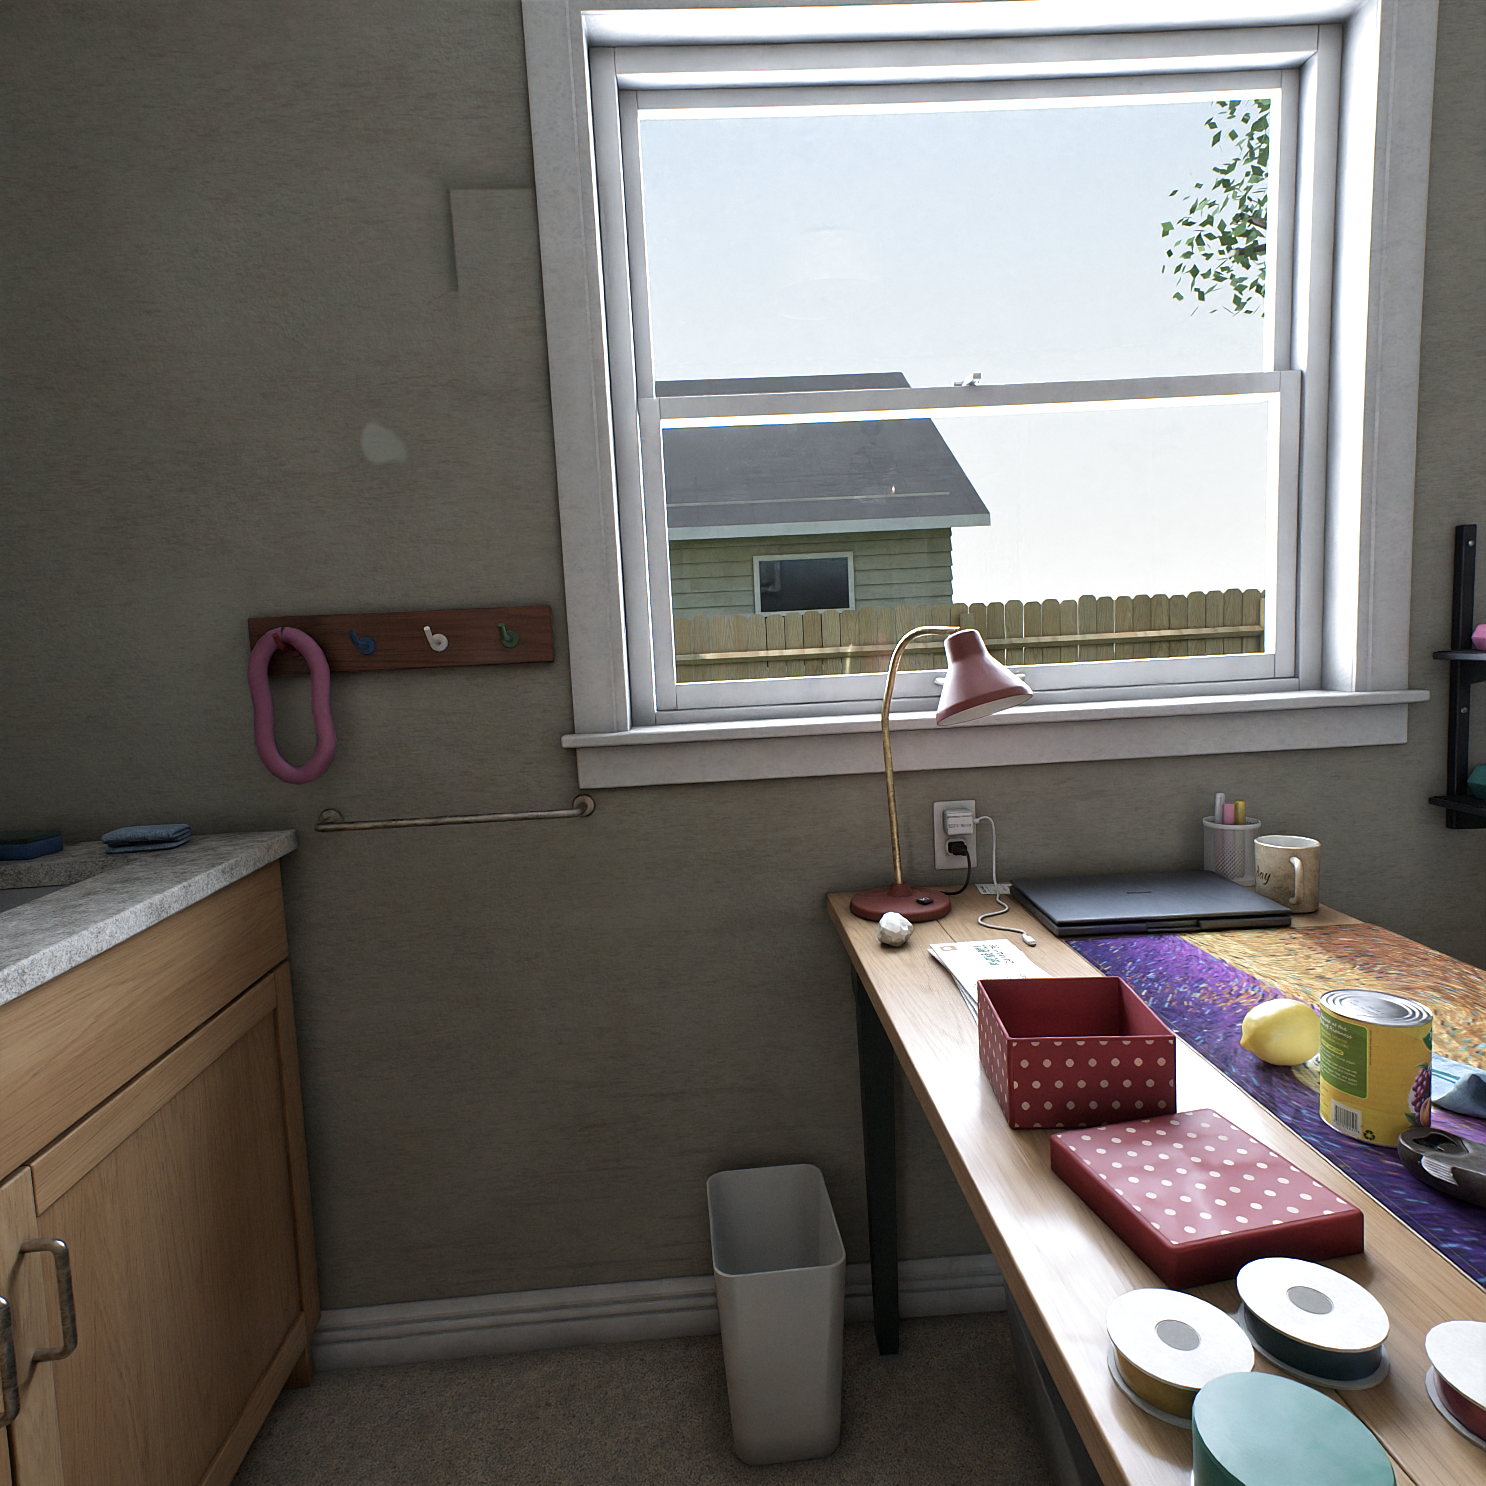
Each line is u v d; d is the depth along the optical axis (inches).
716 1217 61.99
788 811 61.71
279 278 56.73
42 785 59.03
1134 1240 25.95
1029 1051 32.05
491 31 55.98
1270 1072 35.58
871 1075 59.67
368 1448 57.18
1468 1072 34.71
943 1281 65.14
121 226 56.01
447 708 59.85
